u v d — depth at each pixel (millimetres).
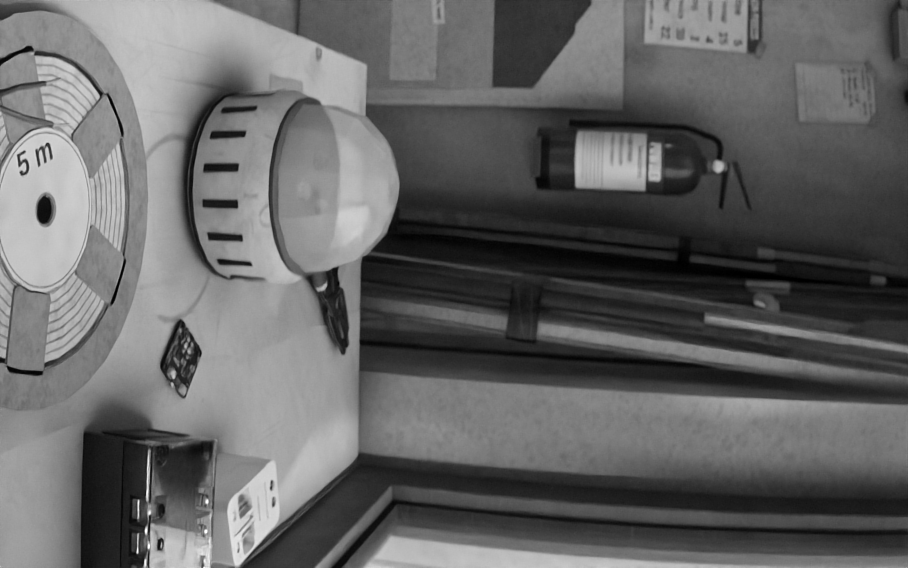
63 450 402
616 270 2109
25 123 338
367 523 746
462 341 1023
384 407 864
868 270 1935
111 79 400
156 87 470
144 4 446
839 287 1892
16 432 365
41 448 384
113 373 448
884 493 758
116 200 418
